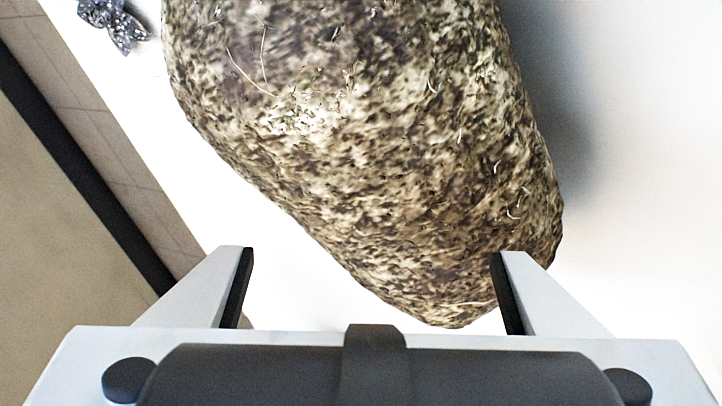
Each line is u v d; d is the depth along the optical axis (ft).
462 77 0.598
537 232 0.720
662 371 0.262
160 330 0.279
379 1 0.546
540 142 0.737
